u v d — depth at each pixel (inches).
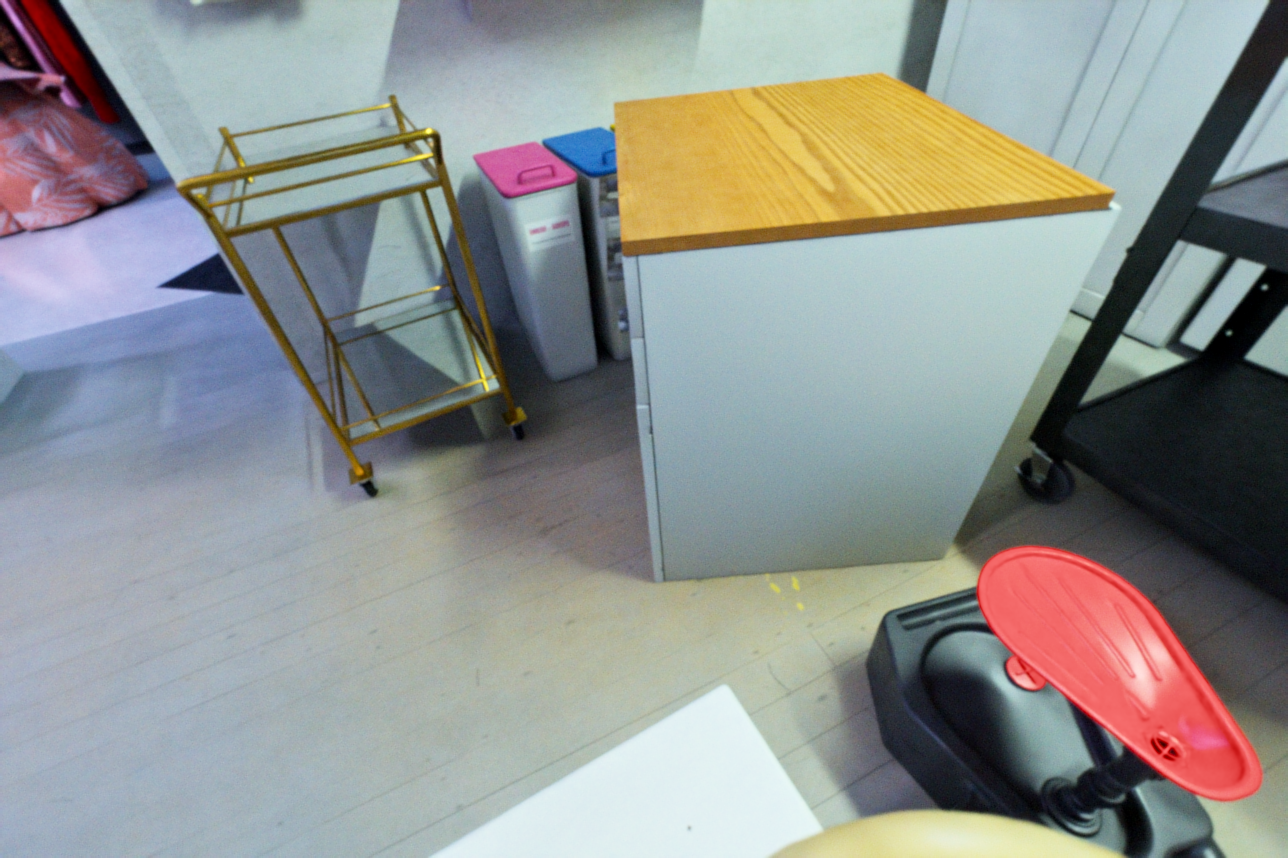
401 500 58.58
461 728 40.87
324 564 53.27
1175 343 65.55
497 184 56.29
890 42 81.68
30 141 133.90
